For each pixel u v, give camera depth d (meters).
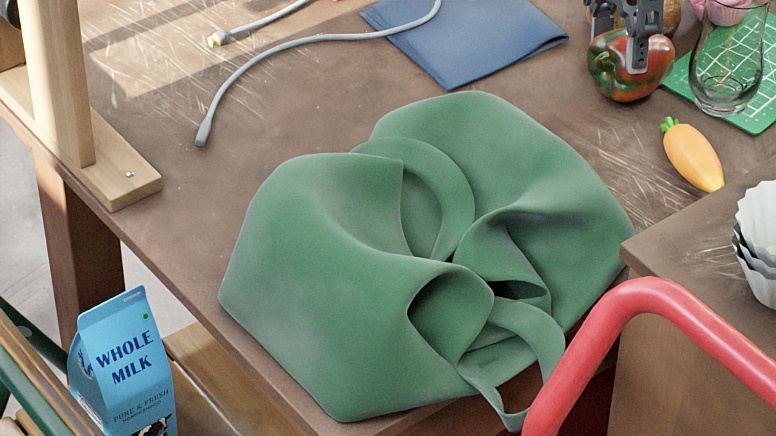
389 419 1.770
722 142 2.044
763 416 1.750
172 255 1.918
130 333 2.024
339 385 1.753
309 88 2.101
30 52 1.951
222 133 2.048
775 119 2.065
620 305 1.354
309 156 1.853
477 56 2.132
